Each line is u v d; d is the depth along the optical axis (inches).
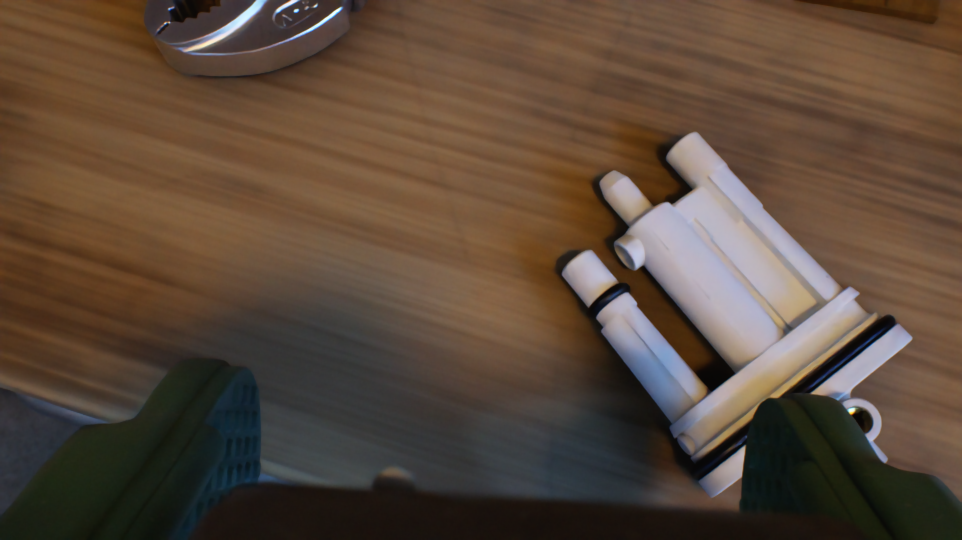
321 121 9.13
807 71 9.34
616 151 9.04
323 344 8.40
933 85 9.30
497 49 9.40
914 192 8.92
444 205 8.85
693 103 9.22
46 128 9.09
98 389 8.25
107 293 8.54
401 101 9.21
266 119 9.13
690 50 9.41
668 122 9.15
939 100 9.24
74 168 8.95
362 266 8.64
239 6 8.78
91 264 8.63
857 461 4.35
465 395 8.25
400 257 8.67
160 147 9.03
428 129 9.11
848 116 9.18
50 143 9.04
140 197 8.86
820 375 7.56
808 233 8.77
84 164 8.97
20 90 9.22
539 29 9.48
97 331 8.43
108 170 8.95
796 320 8.01
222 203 8.84
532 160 9.00
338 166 8.97
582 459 8.08
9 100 9.19
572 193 8.89
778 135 9.11
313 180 8.92
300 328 8.45
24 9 9.53
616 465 8.06
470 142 9.06
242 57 8.79
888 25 9.52
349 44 9.41
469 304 8.53
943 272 8.65
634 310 8.02
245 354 8.36
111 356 8.35
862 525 3.88
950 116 9.18
